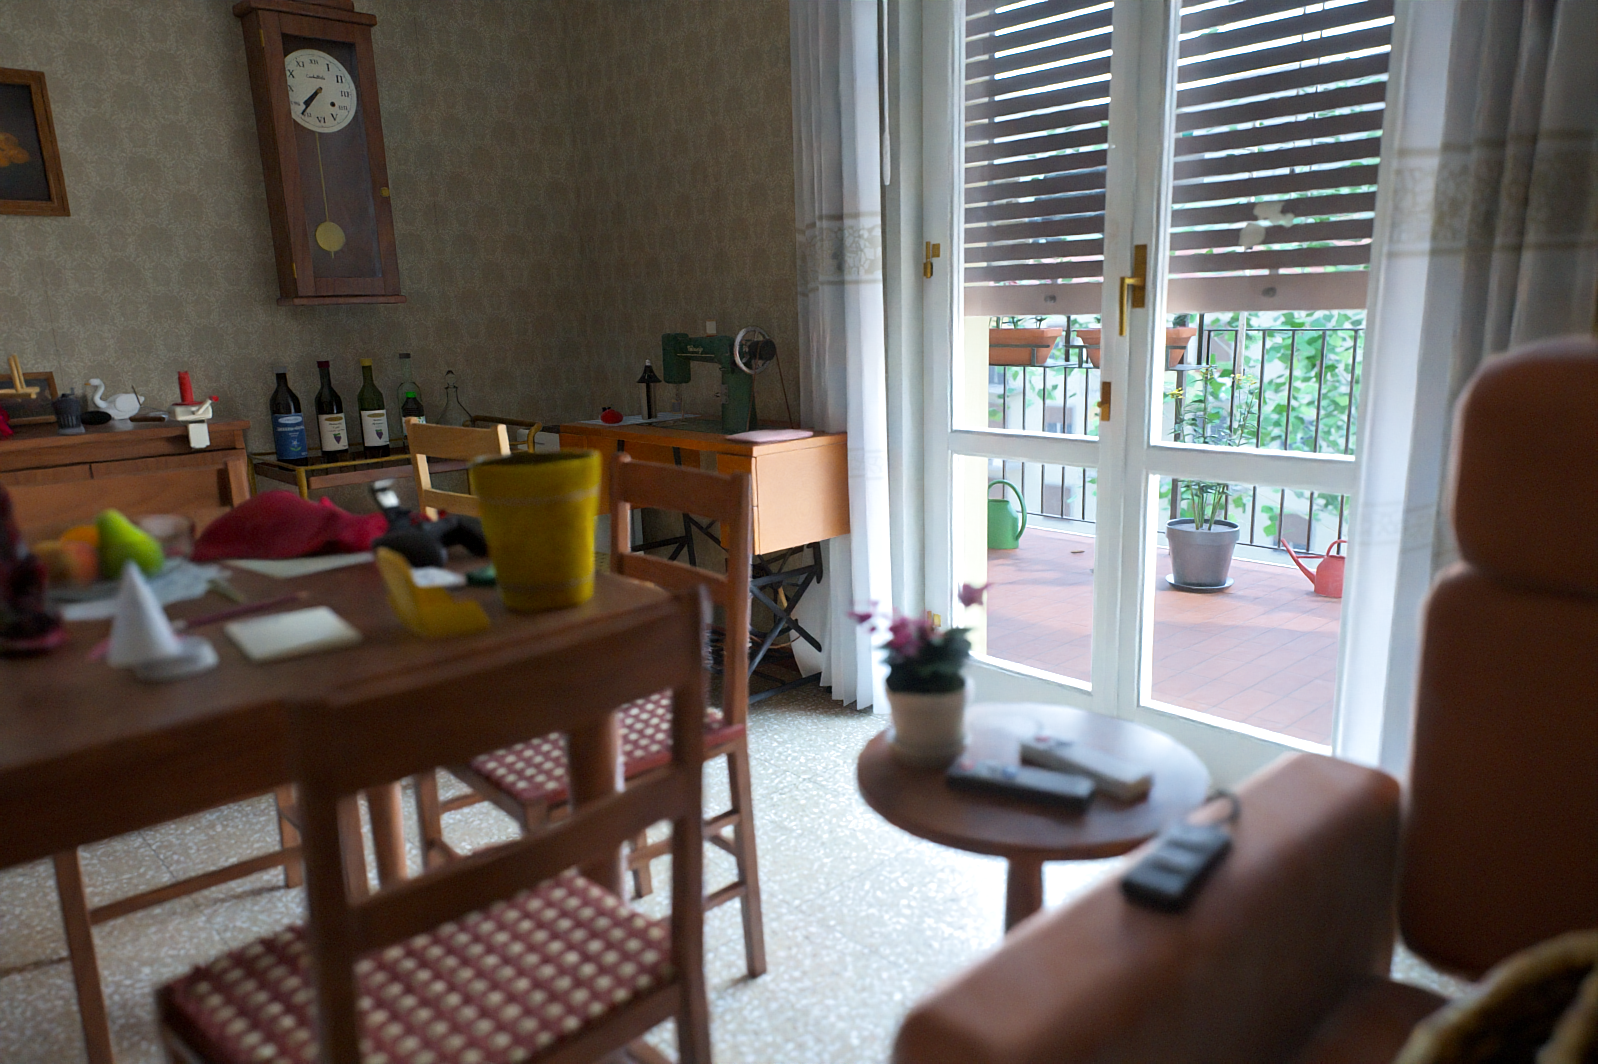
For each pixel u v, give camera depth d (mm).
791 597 3352
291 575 1516
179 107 3008
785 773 2669
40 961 2013
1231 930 917
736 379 2979
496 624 1253
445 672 853
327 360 3193
